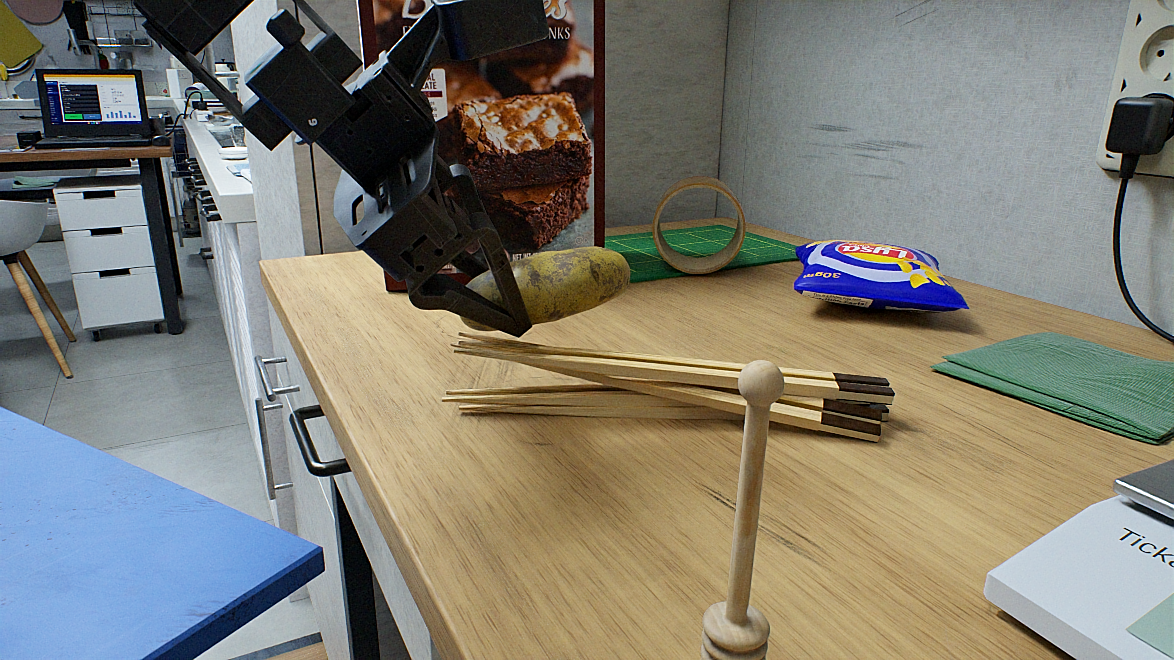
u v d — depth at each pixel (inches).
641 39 37.05
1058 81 25.20
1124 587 10.12
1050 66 25.36
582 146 26.16
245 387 76.88
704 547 12.38
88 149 108.09
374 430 16.22
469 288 15.65
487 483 14.21
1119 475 14.76
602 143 26.32
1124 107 22.22
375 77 13.61
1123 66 23.09
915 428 16.61
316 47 12.68
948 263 29.84
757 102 38.09
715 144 40.87
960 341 22.03
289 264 29.65
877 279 23.37
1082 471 14.89
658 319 23.65
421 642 16.82
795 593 11.31
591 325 23.02
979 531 12.90
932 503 13.72
